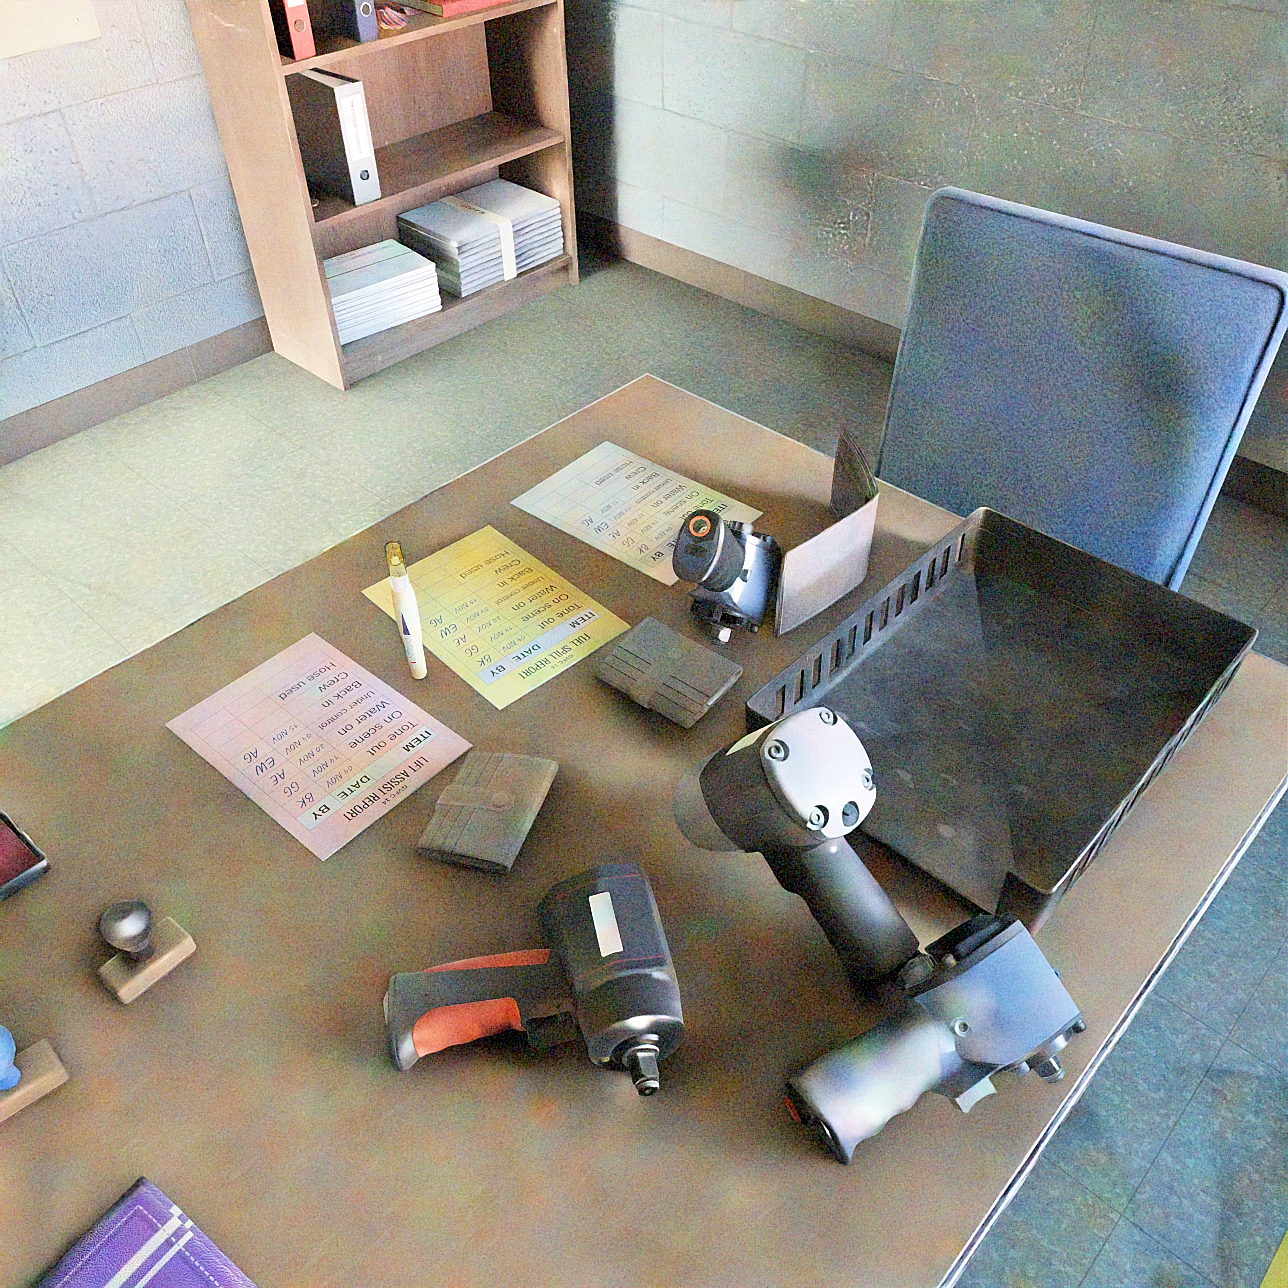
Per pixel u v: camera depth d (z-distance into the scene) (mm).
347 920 792
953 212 1350
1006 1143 674
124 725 932
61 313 2488
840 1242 634
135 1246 632
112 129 2392
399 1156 671
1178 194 2177
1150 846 832
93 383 2613
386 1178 662
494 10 2598
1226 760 893
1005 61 2275
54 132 2314
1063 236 1284
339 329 2739
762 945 774
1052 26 2180
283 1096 699
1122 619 989
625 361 2869
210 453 2575
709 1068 710
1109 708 930
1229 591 2187
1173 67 2072
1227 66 2012
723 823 744
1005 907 762
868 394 2740
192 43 2432
